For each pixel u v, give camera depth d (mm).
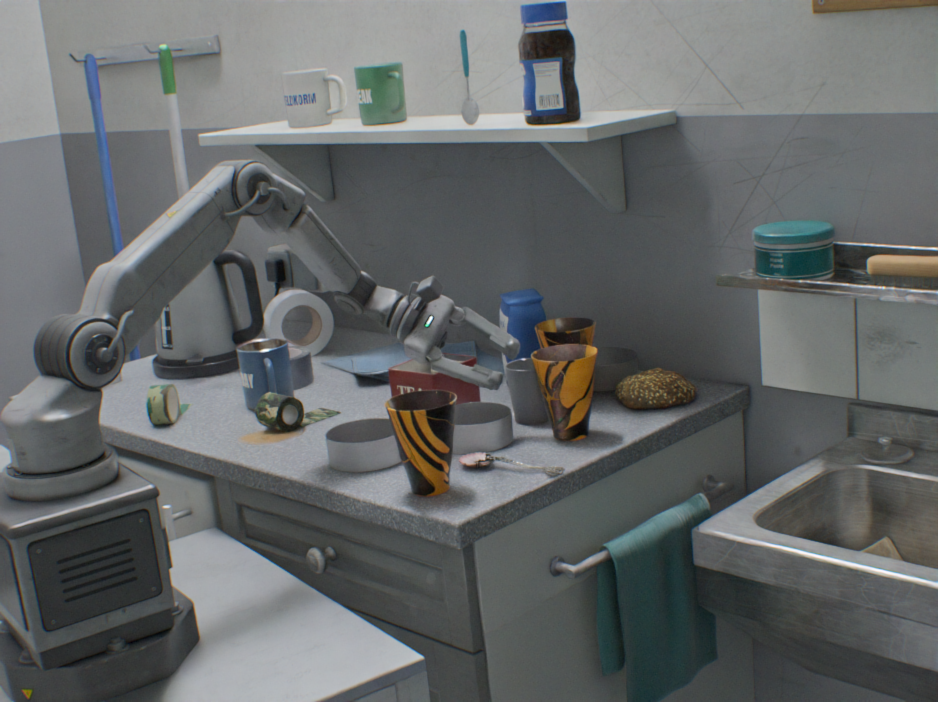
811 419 1815
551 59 1762
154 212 2877
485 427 1689
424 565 1572
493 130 1825
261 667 1418
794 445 1846
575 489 1611
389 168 2298
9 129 2997
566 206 2033
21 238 3050
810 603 1425
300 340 2318
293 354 2153
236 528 1841
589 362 1675
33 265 3079
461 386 1874
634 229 1951
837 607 1401
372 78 2074
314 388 2088
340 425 1746
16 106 3003
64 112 3050
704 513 1714
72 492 1372
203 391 2138
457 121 2010
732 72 1764
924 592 1318
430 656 1597
